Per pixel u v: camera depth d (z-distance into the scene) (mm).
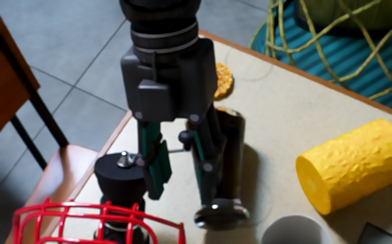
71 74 1819
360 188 702
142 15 514
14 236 663
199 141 559
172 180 780
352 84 1506
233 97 850
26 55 1866
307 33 1602
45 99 1770
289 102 844
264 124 824
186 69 518
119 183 634
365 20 1537
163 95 514
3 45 915
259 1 1969
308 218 631
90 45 1880
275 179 778
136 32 525
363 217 744
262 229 740
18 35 1914
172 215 753
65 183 1113
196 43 529
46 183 1113
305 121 826
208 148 565
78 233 741
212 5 1963
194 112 540
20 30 1926
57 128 1116
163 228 744
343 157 700
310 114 832
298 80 864
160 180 613
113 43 1883
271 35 1401
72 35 1906
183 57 519
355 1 1481
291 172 783
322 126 821
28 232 1059
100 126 1713
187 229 742
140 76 533
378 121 740
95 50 1868
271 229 635
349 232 734
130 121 832
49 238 579
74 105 1755
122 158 659
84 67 1832
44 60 1852
